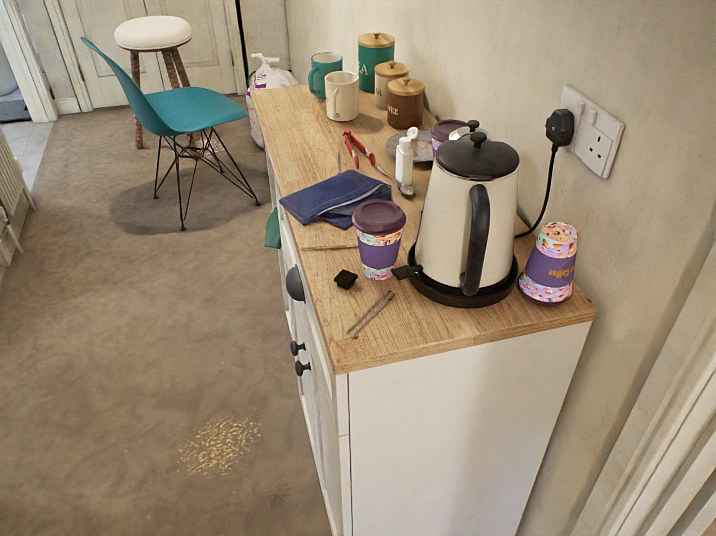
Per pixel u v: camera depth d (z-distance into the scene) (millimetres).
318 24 2678
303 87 1548
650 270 778
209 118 2405
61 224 2615
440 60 1353
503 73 1074
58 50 3408
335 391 847
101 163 3051
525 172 1058
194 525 1530
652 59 709
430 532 1223
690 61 654
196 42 3497
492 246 827
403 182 1144
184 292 2251
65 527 1527
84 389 1884
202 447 1713
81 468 1661
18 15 3081
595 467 999
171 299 2220
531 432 1067
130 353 2005
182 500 1584
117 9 3274
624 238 819
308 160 1237
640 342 824
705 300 669
